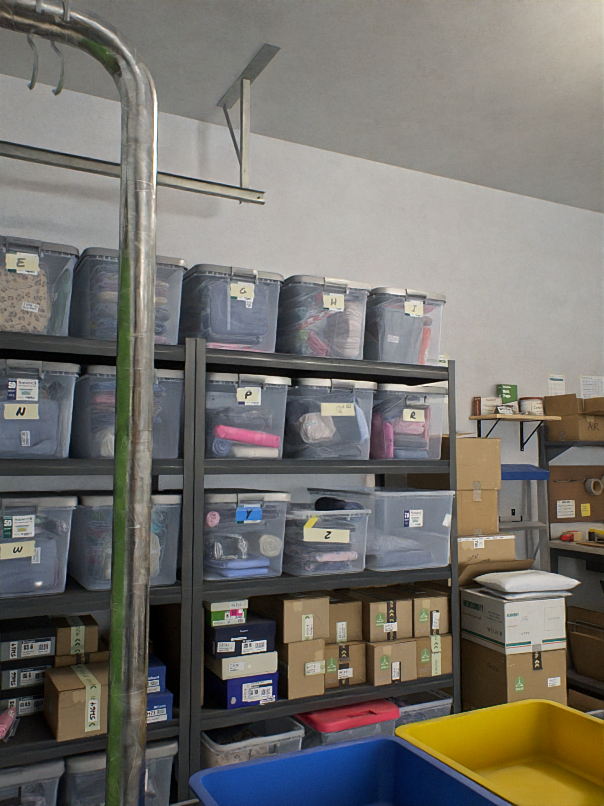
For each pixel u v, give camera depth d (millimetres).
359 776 969
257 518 2743
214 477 3418
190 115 3461
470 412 4167
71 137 3223
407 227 4052
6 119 3101
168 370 2603
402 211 4043
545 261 4531
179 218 3430
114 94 3269
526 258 4458
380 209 3975
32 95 3158
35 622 2699
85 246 3216
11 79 3123
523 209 4475
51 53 2948
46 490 3067
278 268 3656
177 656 2725
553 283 4550
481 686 3071
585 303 4671
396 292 3080
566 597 4409
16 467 2337
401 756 969
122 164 607
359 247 3893
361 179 3930
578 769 1077
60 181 3187
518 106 3371
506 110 3408
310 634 2787
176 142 3451
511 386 4243
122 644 570
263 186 3650
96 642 2688
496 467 3464
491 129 3601
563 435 4264
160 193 3395
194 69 3059
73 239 3194
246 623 2690
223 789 886
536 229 4515
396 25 2751
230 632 2633
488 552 3360
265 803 905
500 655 2964
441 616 3107
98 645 2782
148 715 2463
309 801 931
